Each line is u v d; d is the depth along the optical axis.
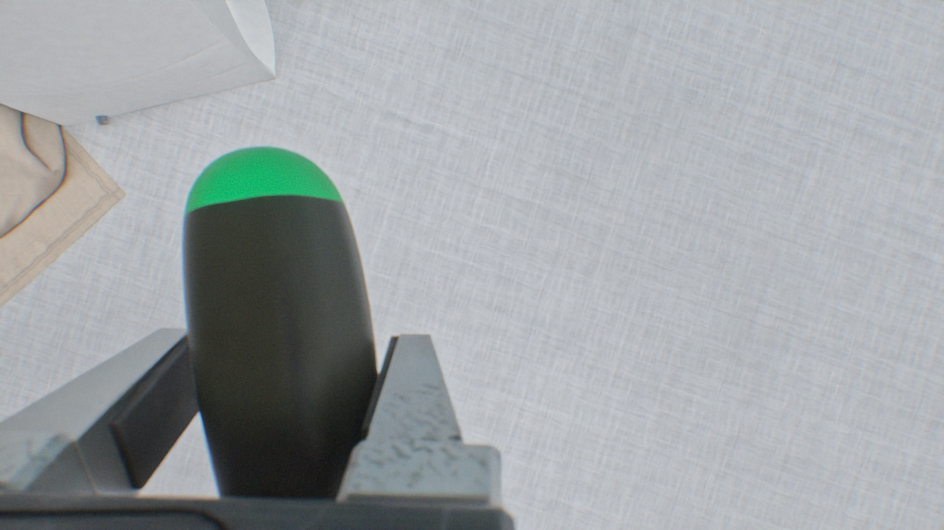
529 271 0.398
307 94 0.388
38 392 0.385
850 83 0.406
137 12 0.252
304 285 0.095
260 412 0.091
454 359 0.397
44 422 0.084
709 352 0.405
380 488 0.070
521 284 0.398
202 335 0.093
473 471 0.072
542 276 0.399
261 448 0.091
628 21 0.397
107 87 0.310
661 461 0.406
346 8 0.388
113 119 0.383
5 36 0.237
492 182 0.396
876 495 0.414
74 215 0.382
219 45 0.311
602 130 0.398
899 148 0.409
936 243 0.411
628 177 0.400
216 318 0.092
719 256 0.404
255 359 0.091
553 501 0.403
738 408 0.407
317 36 0.388
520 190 0.397
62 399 0.090
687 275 0.403
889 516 0.414
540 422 0.401
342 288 0.102
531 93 0.395
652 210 0.401
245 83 0.381
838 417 0.411
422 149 0.393
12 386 0.384
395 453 0.075
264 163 0.100
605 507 0.404
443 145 0.393
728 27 0.401
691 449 0.406
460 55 0.393
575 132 0.397
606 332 0.402
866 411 0.412
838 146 0.406
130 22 0.257
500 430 0.400
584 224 0.399
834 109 0.406
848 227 0.408
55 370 0.385
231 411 0.091
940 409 0.414
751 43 0.402
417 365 0.100
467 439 0.399
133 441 0.091
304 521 0.056
